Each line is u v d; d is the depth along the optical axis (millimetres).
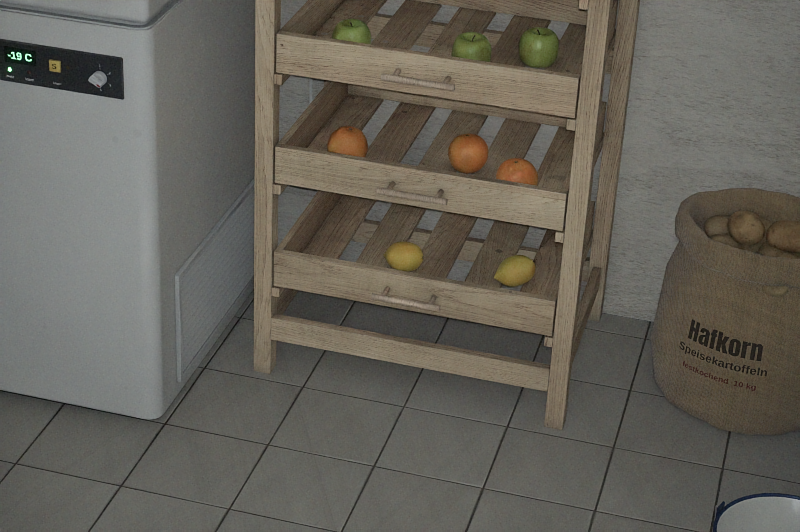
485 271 3325
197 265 3175
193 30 2960
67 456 3090
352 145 3171
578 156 2961
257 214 3193
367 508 2998
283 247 3241
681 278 3195
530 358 3454
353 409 3265
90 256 2998
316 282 3230
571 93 2912
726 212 3283
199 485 3034
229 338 3466
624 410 3309
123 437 3149
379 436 3191
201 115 3074
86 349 3097
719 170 3403
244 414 3233
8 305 3098
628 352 3492
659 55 3325
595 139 2944
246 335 3479
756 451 3206
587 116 2922
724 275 3107
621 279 3576
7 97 2889
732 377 3153
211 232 3227
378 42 3162
